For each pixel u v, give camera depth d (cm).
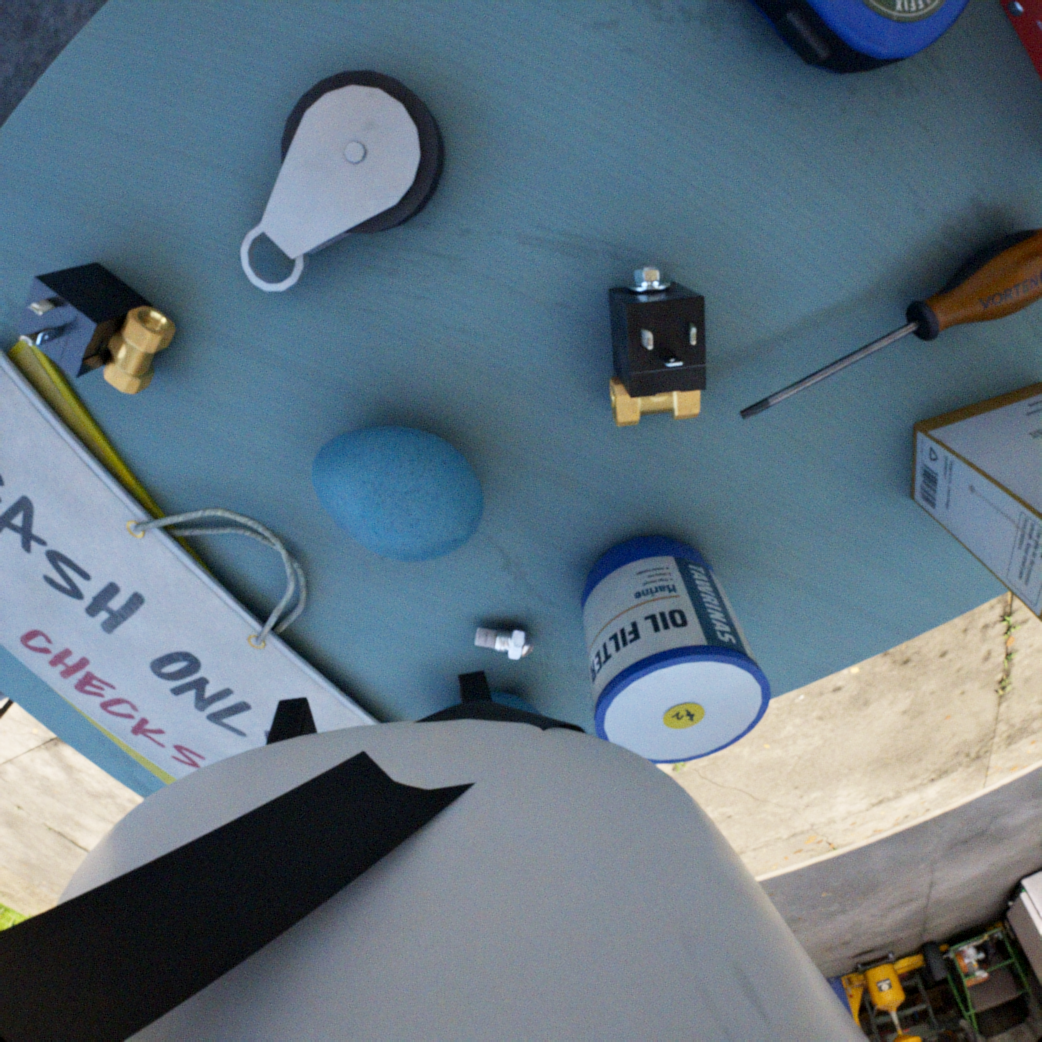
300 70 16.8
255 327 22.2
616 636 22.5
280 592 30.4
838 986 427.8
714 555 28.9
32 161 17.5
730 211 19.7
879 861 243.4
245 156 18.4
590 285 21.5
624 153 18.7
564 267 21.1
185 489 26.6
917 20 12.4
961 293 18.7
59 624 31.2
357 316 22.1
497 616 31.2
